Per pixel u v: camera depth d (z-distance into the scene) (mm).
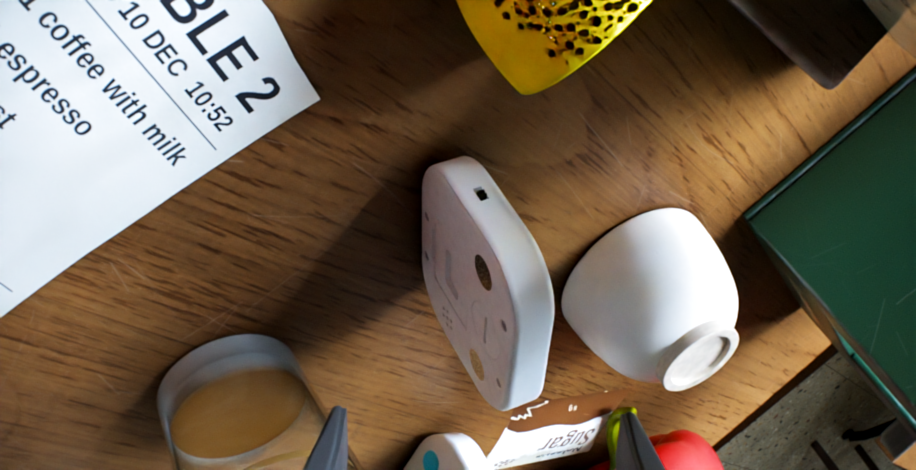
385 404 364
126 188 243
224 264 278
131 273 264
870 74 360
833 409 2900
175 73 227
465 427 402
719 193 368
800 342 500
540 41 206
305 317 310
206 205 260
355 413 359
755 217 381
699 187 359
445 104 274
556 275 356
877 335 339
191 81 230
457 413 392
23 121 217
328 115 258
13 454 292
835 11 294
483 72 272
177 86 230
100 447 308
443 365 363
